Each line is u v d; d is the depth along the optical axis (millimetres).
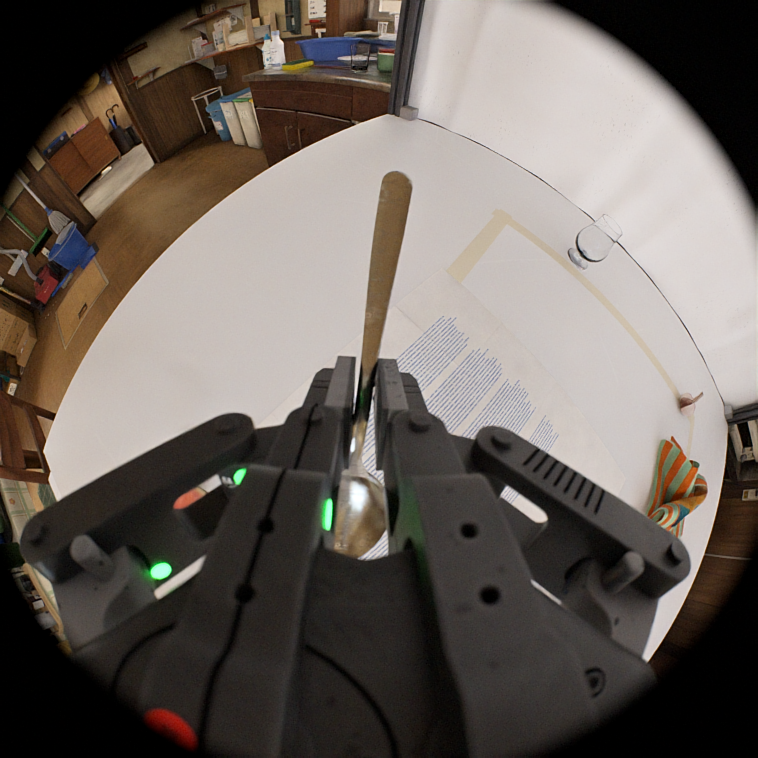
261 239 341
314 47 491
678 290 366
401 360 306
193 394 278
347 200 372
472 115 416
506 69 254
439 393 299
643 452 300
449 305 330
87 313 1073
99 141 1129
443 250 356
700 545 243
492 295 342
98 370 270
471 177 422
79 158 1036
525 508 270
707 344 355
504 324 331
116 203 1369
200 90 1165
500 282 350
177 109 1168
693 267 288
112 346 282
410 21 200
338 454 58
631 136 203
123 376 273
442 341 316
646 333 367
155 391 273
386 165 409
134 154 1663
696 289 312
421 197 387
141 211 1322
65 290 1105
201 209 1317
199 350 292
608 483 283
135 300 304
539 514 268
